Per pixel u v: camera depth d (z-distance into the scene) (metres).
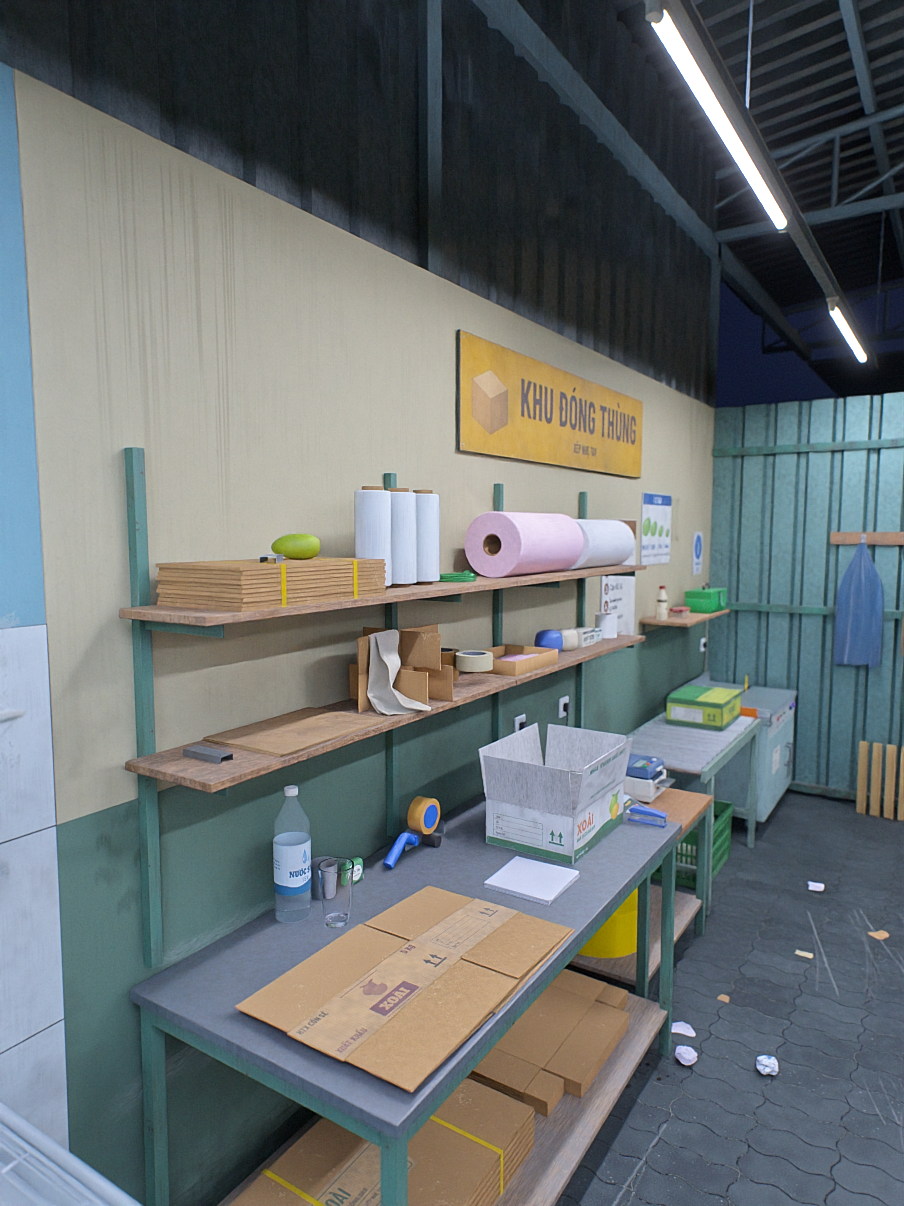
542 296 3.278
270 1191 1.819
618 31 3.806
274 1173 1.868
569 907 2.046
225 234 1.825
